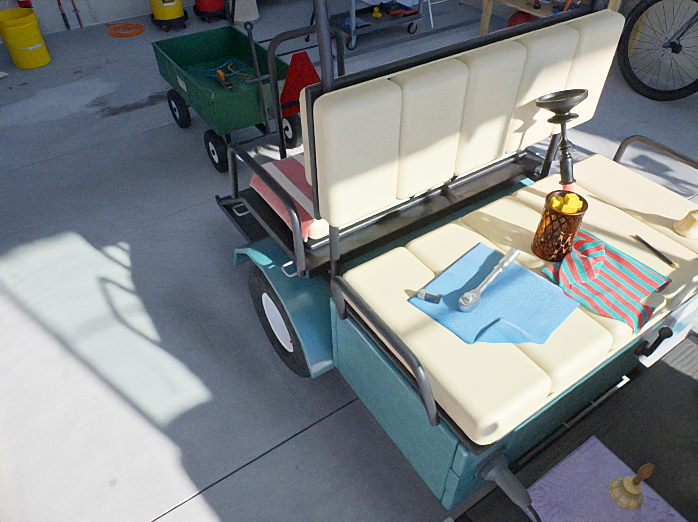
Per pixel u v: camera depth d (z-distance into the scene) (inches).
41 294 88.12
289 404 72.26
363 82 43.67
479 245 53.23
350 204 48.21
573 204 47.65
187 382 75.03
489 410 39.47
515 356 43.13
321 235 59.71
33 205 106.64
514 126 56.31
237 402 72.55
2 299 87.34
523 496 44.78
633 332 46.87
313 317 61.41
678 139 123.90
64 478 64.84
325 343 62.21
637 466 53.45
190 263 93.48
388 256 52.26
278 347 75.11
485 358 43.00
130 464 66.10
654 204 58.24
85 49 168.37
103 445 68.02
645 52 150.20
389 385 49.72
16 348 79.77
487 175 71.75
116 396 73.41
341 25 163.35
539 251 51.49
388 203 51.37
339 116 41.43
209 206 105.92
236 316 84.17
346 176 45.76
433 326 45.55
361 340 51.29
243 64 127.32
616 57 157.98
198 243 97.49
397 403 49.82
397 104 44.20
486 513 50.10
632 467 53.37
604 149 120.85
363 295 48.68
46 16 175.92
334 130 42.10
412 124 46.69
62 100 141.61
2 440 68.65
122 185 111.66
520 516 49.93
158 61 120.89
